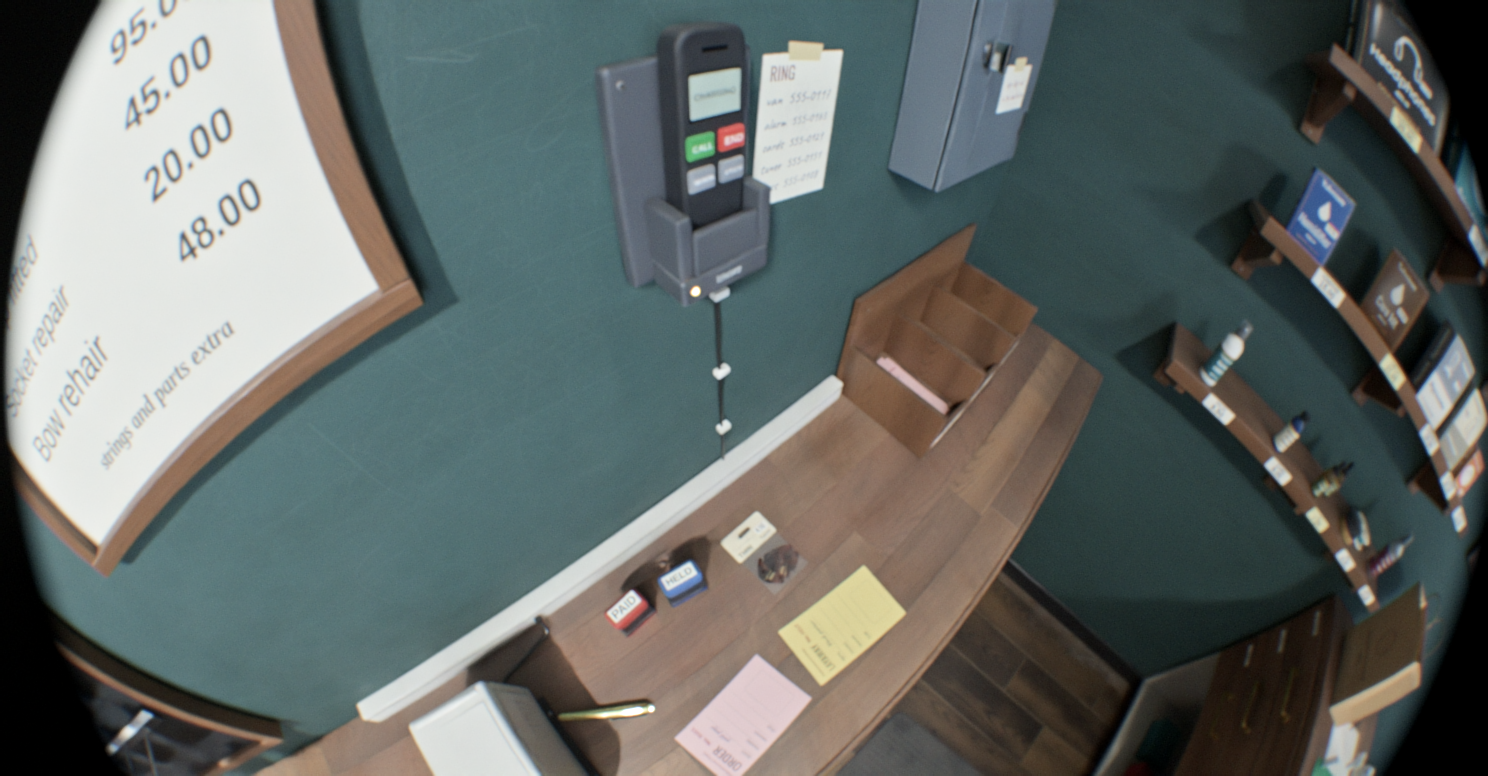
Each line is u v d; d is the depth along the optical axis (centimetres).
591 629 50.8
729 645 50.8
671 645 50.4
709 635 51.5
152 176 5.4
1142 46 44.2
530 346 30.6
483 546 38.7
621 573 56.3
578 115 22.8
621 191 26.5
